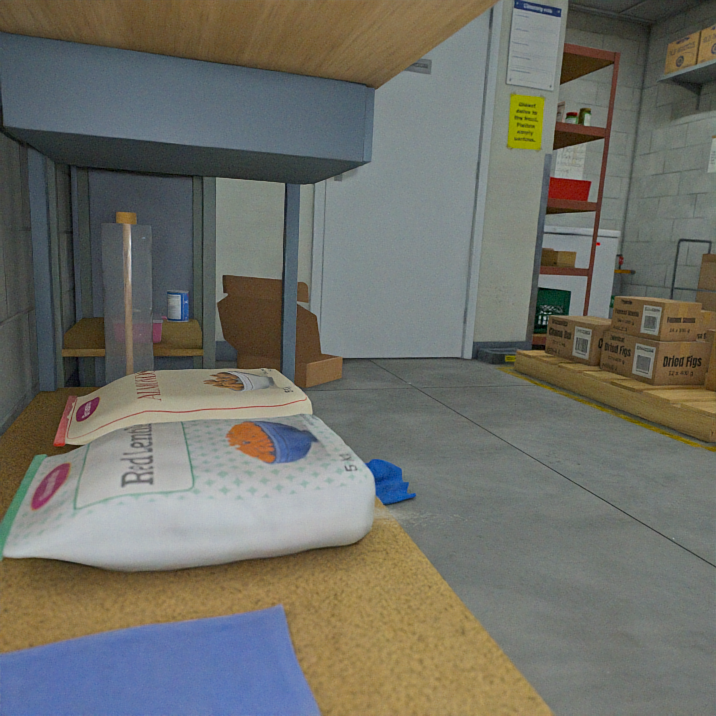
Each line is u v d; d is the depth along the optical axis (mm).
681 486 1612
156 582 648
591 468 1716
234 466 687
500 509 1405
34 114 864
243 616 588
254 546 659
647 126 5455
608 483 1606
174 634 558
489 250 3347
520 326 3507
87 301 2106
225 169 1220
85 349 1537
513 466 1699
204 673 510
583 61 3495
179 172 1317
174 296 2116
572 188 3598
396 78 3001
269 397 1030
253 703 479
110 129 897
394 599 639
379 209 3109
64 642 538
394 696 500
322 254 3063
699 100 4918
